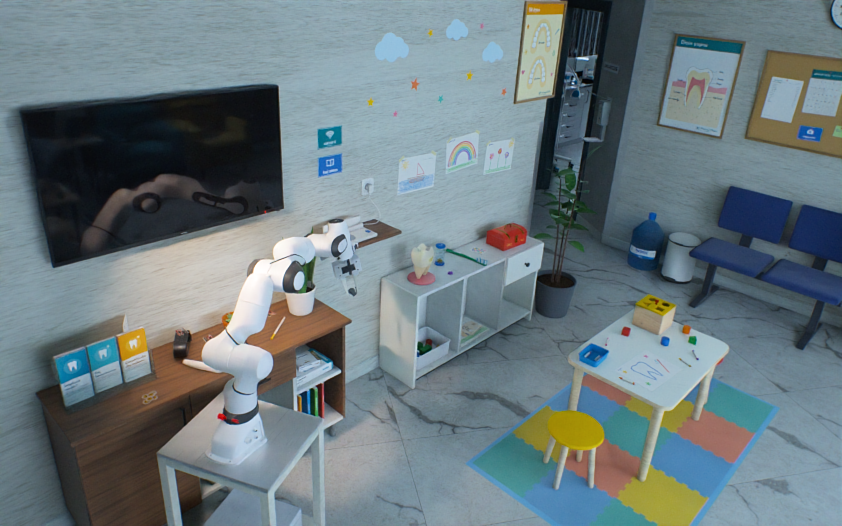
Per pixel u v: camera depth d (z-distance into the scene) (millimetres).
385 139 3280
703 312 4708
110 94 2221
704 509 2933
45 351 2344
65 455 2306
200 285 2743
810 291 4155
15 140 2053
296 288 2228
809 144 4445
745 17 4527
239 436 2151
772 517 2916
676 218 5283
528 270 4168
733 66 4660
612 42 5502
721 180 4943
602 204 5802
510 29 3744
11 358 2263
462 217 3999
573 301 4753
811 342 4394
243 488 2079
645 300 3473
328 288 3325
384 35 3050
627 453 3248
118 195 2294
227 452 2135
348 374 3654
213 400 2433
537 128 4304
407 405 3514
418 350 3885
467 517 2817
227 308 2888
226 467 2118
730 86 4710
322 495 2510
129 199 2328
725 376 3951
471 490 2965
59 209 2161
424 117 3443
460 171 3831
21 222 2144
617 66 5430
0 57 1951
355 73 2994
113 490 2319
